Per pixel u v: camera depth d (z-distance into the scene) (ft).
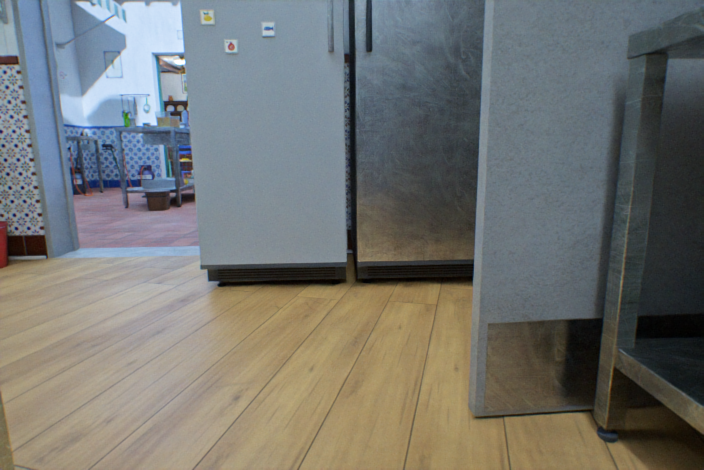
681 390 2.141
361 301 5.380
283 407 3.154
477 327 2.869
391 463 2.573
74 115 23.455
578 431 2.844
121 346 4.194
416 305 5.216
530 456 2.617
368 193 5.570
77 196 19.840
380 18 5.182
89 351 4.095
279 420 3.001
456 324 4.629
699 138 2.741
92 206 15.842
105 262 7.503
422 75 5.321
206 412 3.104
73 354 4.037
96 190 23.149
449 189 5.597
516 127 2.624
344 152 5.467
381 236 5.682
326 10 5.144
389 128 5.426
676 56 2.366
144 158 24.899
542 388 2.972
